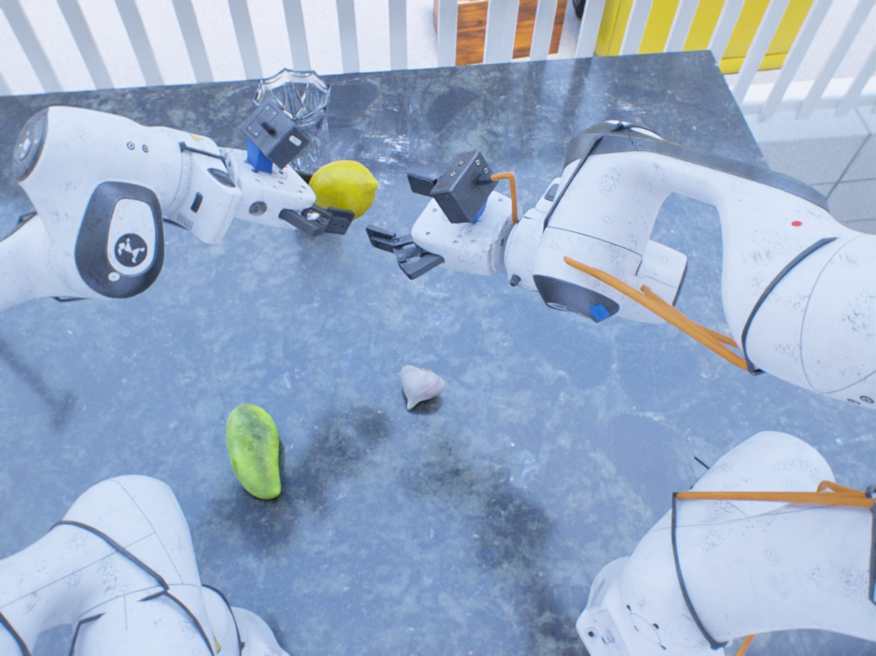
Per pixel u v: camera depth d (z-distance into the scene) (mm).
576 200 670
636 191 658
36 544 636
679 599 642
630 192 658
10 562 608
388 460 1110
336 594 1006
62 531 646
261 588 1007
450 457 1115
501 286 1286
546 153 1460
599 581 1002
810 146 2107
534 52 1727
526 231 785
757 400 1179
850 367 448
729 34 1755
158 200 725
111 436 1120
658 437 1141
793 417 1164
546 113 1521
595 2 1635
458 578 1021
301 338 1220
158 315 1237
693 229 1365
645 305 615
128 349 1201
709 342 567
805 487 697
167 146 734
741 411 1168
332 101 1525
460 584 1016
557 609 1002
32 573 598
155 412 1143
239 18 1557
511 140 1477
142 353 1198
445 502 1078
